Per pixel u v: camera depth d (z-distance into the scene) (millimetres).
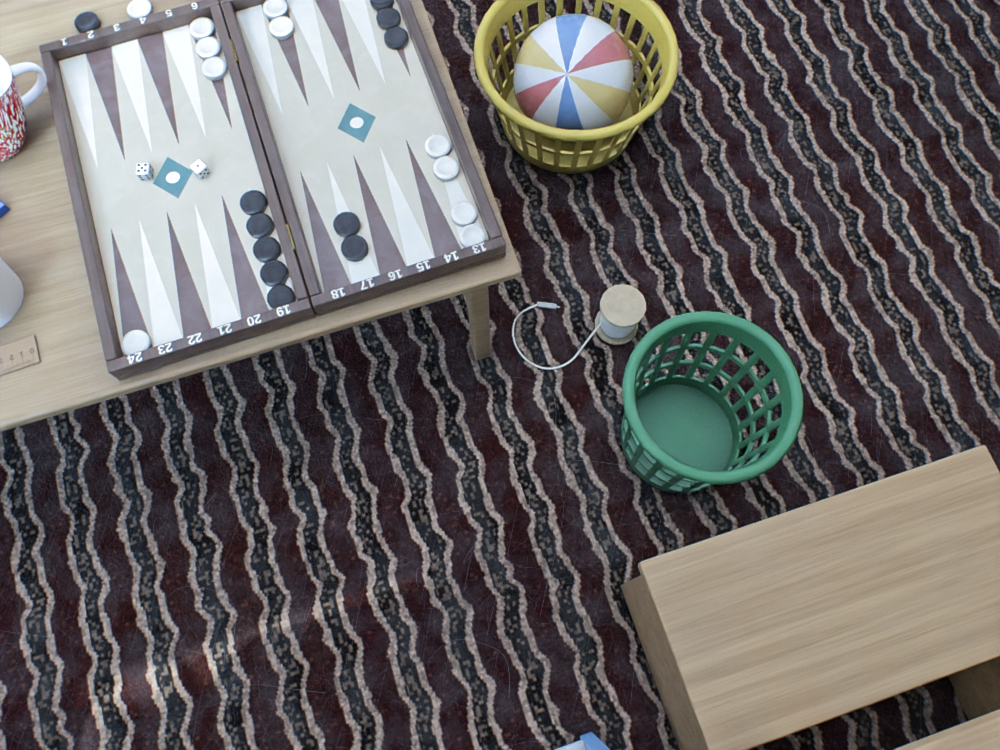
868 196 1202
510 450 1081
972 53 1284
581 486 1065
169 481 1067
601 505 1058
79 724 974
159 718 976
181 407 1099
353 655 999
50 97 870
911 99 1256
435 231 839
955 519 813
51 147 880
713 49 1286
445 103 867
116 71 901
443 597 1021
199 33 909
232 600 1020
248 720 976
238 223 841
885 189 1206
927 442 1084
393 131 877
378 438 1086
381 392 1106
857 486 1066
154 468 1073
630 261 1168
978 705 944
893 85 1264
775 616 784
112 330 790
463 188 855
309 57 907
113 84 896
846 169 1217
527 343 1129
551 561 1035
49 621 1011
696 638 778
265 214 836
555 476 1070
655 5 1126
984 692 924
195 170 846
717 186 1207
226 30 898
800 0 1316
